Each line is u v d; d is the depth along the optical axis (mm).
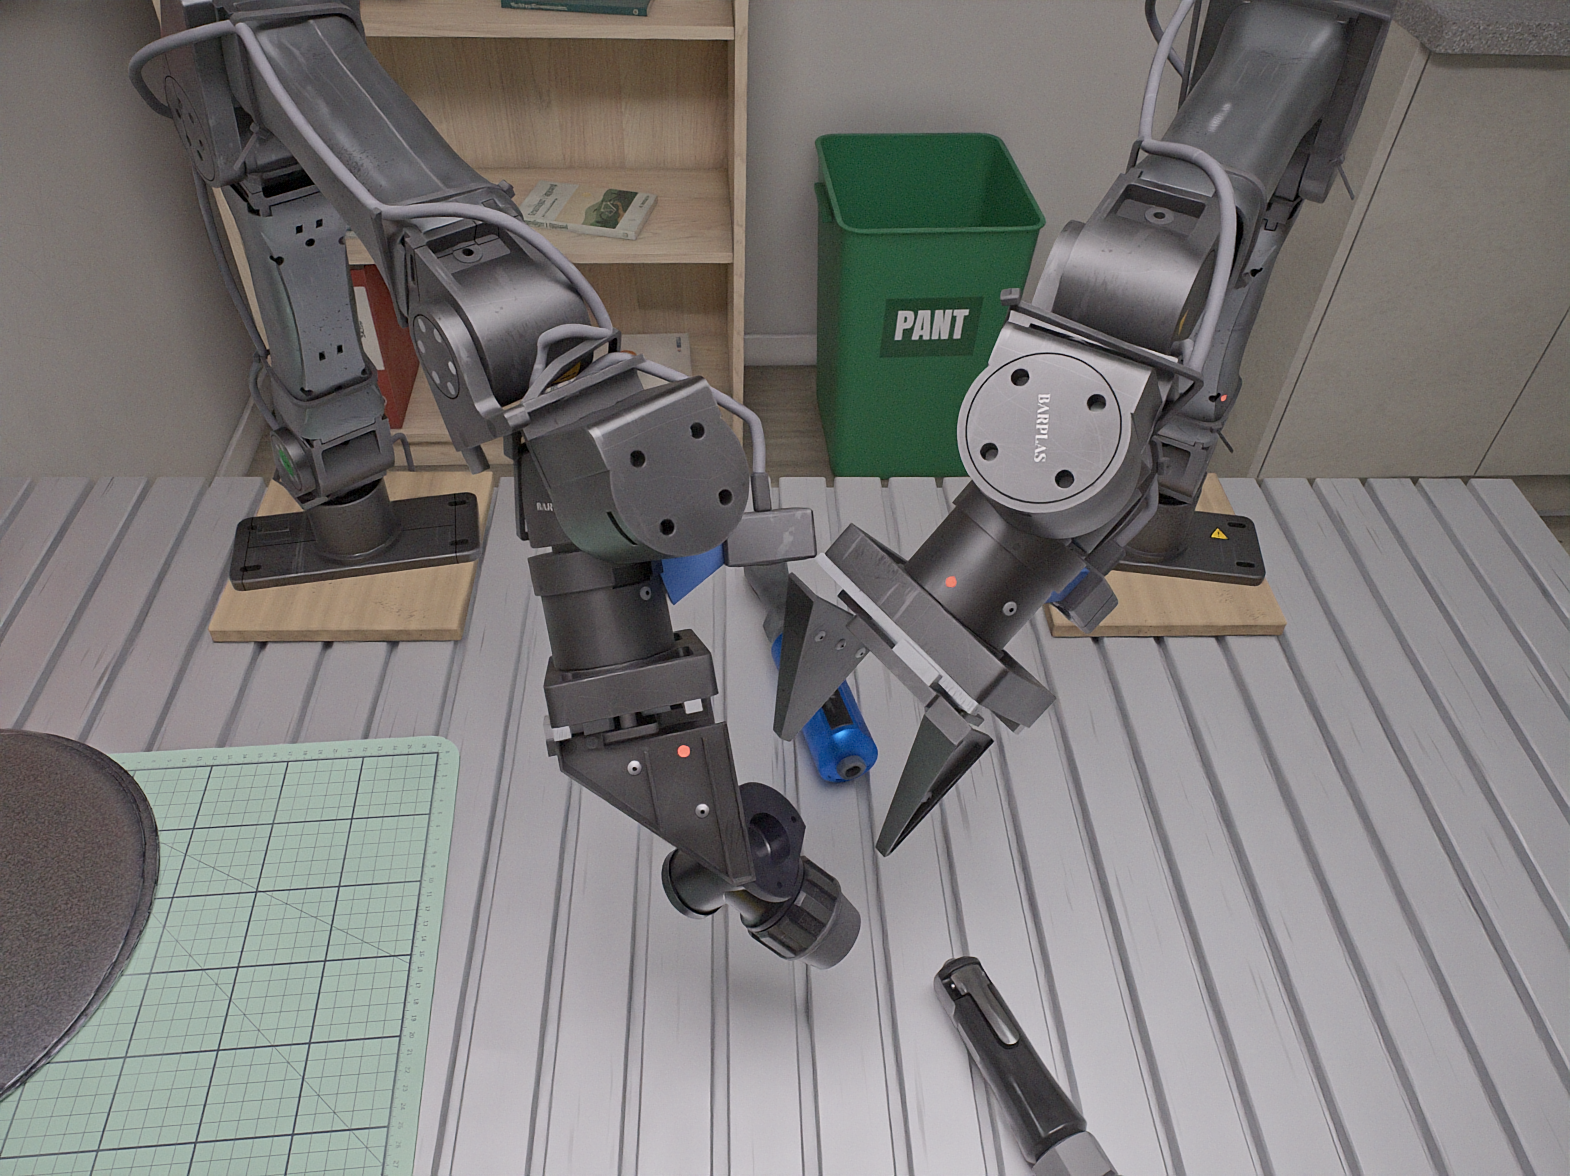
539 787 785
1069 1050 668
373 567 897
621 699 488
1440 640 914
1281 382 1833
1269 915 735
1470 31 1415
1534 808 801
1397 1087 659
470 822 763
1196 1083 657
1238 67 547
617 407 458
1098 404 410
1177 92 2080
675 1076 650
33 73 1463
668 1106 638
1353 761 825
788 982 692
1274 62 548
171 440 1836
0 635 871
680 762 510
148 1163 604
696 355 2280
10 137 1411
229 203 663
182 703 825
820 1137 629
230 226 1776
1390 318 1753
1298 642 907
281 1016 663
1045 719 843
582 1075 648
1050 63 2029
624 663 510
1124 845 769
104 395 1629
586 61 1943
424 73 1938
